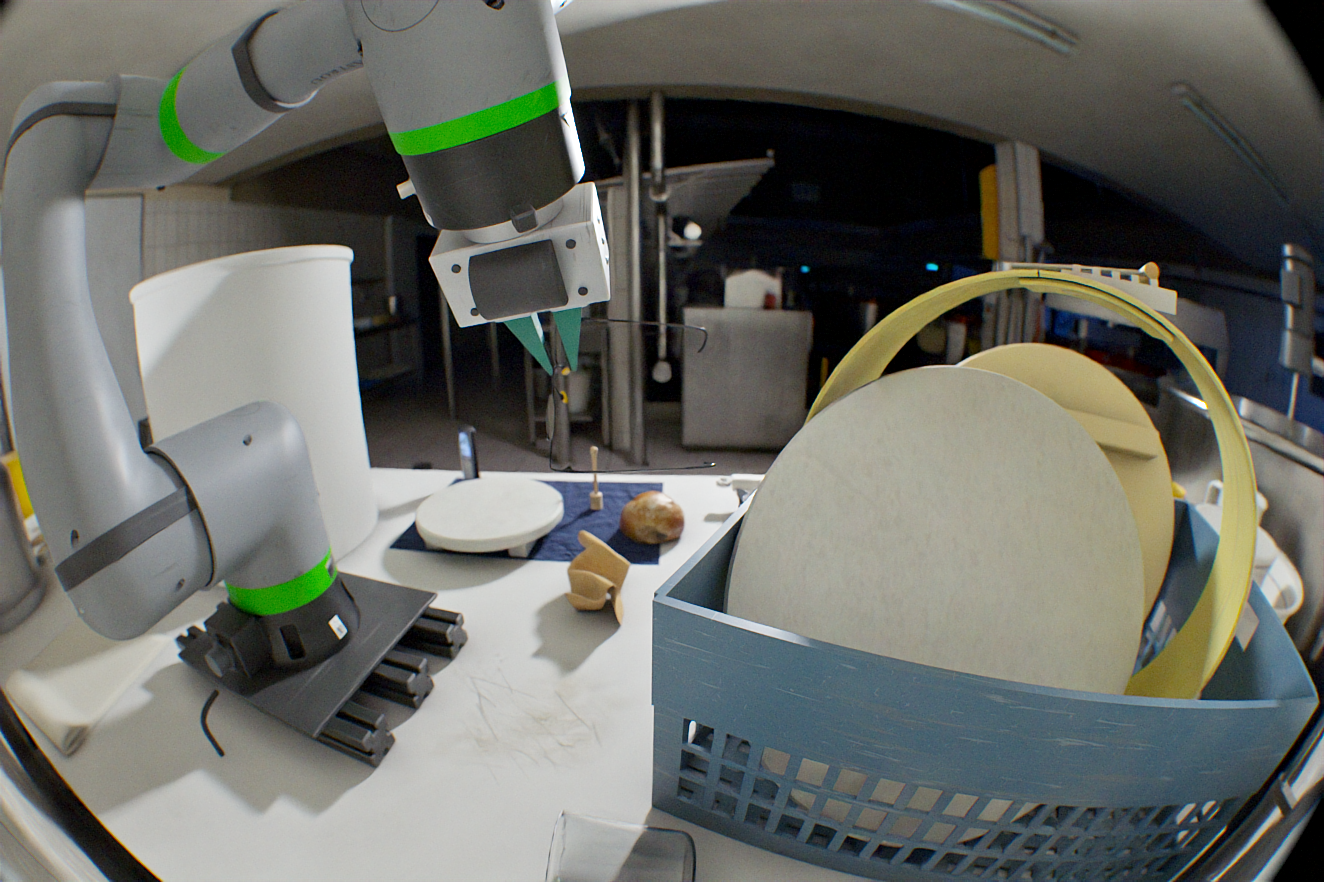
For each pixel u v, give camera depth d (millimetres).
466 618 592
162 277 428
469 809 331
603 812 339
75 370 191
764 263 14568
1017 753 175
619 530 818
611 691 481
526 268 279
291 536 398
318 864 242
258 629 378
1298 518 284
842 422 365
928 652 294
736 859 289
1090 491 296
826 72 1986
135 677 359
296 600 405
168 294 442
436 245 290
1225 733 87
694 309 3359
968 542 313
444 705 447
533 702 462
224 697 388
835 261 14532
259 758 328
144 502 242
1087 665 251
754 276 3407
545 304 297
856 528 336
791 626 324
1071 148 1950
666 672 284
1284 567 251
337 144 2684
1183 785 103
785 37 1662
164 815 214
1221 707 93
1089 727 149
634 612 612
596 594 585
